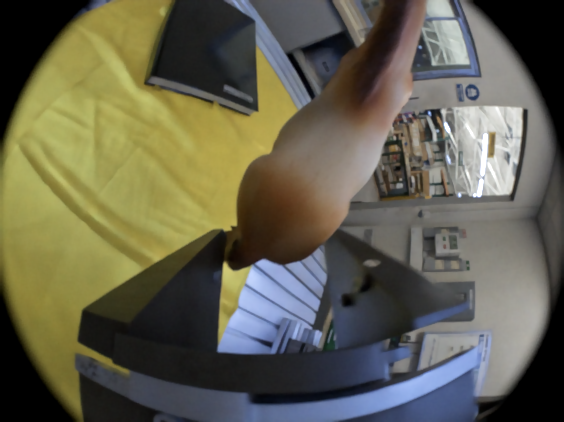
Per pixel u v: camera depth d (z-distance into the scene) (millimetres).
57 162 128
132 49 179
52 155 121
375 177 5198
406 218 1807
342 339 85
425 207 1608
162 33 190
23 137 80
